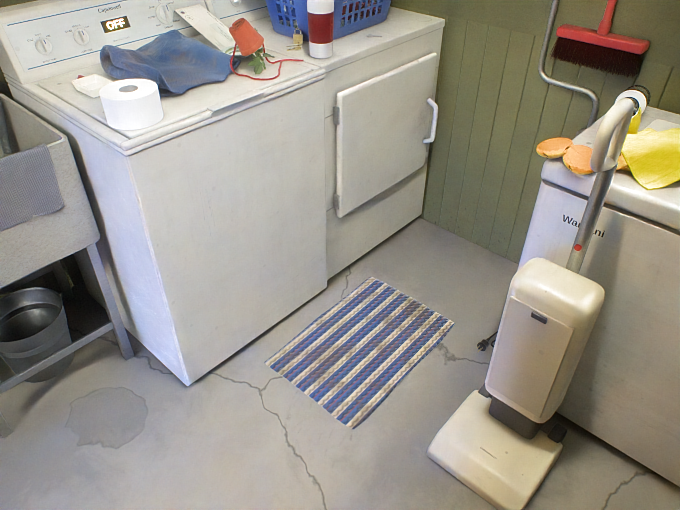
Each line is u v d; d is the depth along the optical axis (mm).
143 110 1306
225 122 1462
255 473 1616
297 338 2026
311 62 1697
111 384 1871
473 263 2375
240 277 1782
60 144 1413
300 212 1869
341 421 1747
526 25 1870
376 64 1877
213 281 1695
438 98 2256
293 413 1778
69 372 1912
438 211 2547
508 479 1523
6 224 1395
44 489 1579
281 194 1756
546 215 1425
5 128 1683
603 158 1059
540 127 2007
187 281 1612
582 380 1597
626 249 1316
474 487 1552
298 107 1642
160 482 1595
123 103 1279
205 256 1622
